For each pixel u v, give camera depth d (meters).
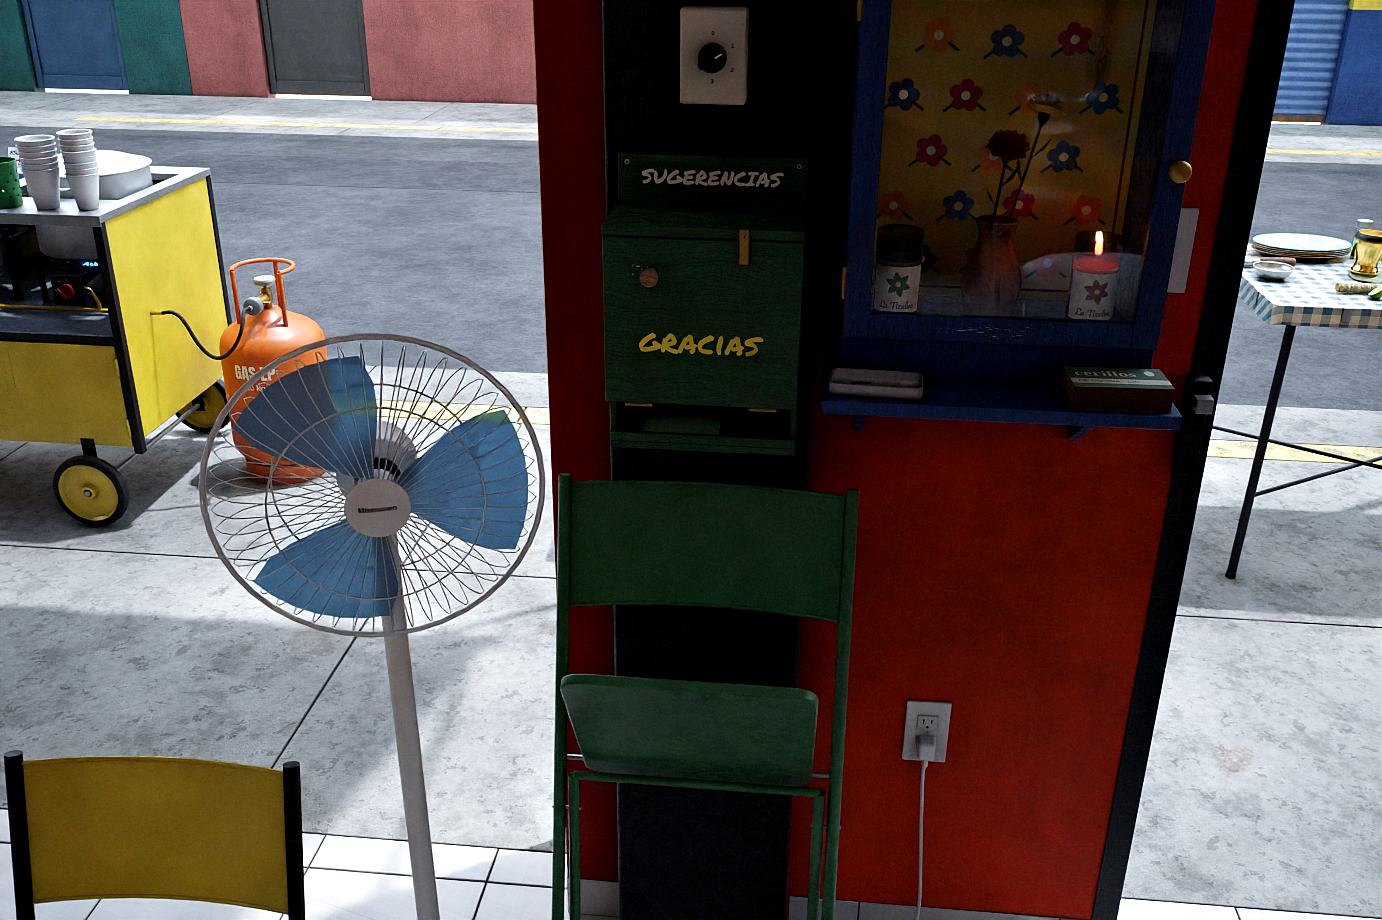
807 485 1.755
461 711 2.819
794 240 1.467
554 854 1.855
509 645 3.068
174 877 1.397
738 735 1.685
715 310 1.514
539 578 3.371
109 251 3.330
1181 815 2.521
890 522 1.882
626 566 1.788
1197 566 3.466
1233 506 3.812
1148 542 1.853
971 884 2.145
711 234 1.474
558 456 1.894
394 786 2.580
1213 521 3.718
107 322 3.518
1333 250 3.394
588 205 1.733
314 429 1.479
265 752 2.678
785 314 1.507
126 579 3.345
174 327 3.698
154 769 1.375
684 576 1.787
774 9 1.501
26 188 3.613
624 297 1.519
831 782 1.795
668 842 2.034
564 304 1.795
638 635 1.879
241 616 3.180
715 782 1.809
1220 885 2.343
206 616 3.178
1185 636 3.135
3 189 3.395
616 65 1.546
